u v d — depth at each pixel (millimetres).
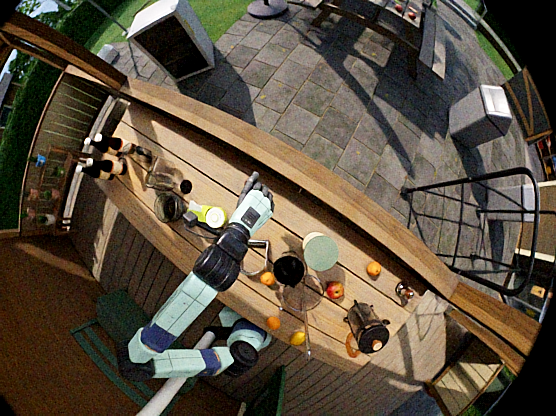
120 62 1991
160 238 770
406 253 474
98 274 2018
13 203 2746
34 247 1451
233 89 1590
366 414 1266
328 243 497
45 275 1357
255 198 436
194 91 1676
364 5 1218
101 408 662
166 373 371
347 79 1369
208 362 463
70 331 1104
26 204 1318
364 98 1346
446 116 1128
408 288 560
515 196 514
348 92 1376
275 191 670
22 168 2801
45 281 1300
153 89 658
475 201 1071
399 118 1278
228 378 1640
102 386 892
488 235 994
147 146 785
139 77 1861
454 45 881
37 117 2609
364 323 466
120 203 824
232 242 381
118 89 708
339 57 1371
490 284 303
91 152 2037
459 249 1133
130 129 814
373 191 1360
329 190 527
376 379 1293
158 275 1773
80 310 1458
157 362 380
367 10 1221
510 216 601
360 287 606
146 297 1830
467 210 1106
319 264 502
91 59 459
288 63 1480
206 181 722
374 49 1276
